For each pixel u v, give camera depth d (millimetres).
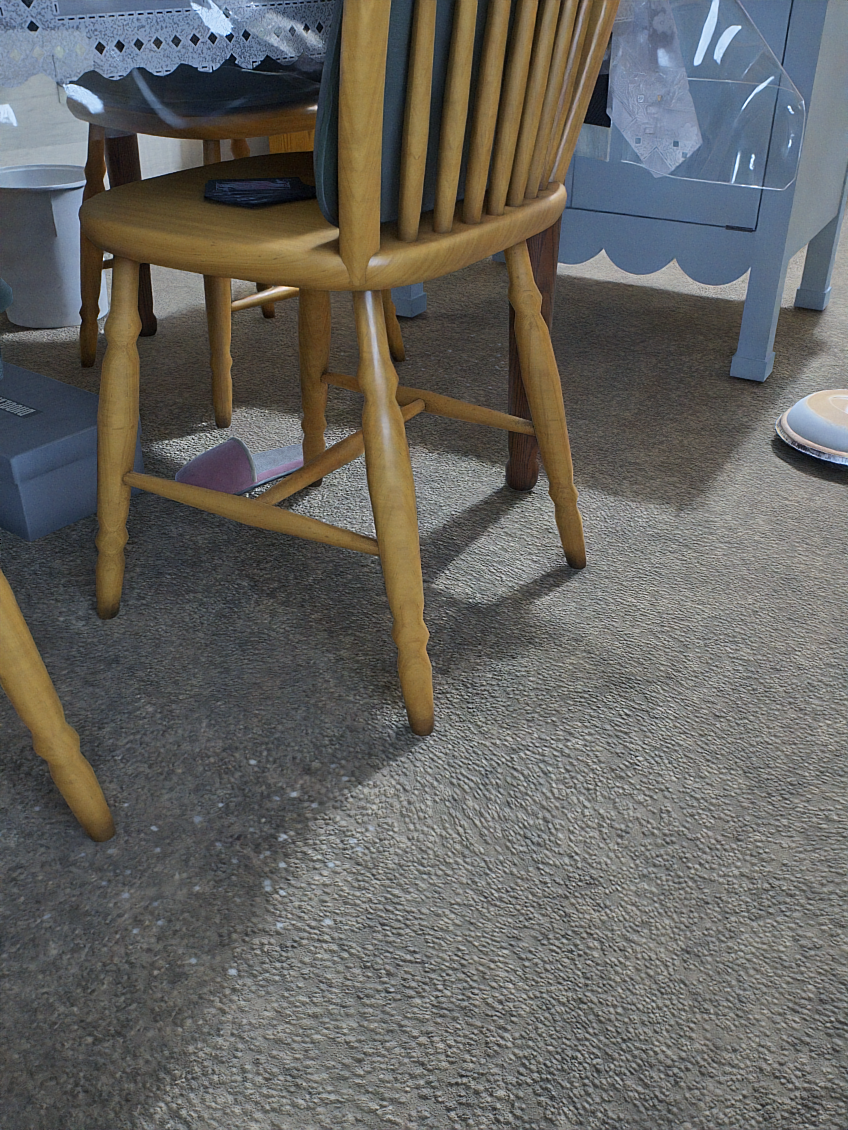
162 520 1402
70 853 891
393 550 958
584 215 1873
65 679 1100
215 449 1471
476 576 1285
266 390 1809
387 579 974
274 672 1113
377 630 1183
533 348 1151
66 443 1340
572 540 1277
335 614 1210
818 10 1560
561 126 1022
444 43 823
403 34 773
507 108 899
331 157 788
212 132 1494
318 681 1100
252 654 1141
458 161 859
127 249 916
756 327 1811
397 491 939
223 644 1157
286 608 1220
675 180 1769
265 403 1758
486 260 2558
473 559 1320
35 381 1506
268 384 1833
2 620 793
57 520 1371
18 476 1298
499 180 934
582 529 1282
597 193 1844
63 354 1956
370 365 910
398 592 973
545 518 1416
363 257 827
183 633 1174
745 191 1722
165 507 1434
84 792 875
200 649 1148
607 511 1435
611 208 1844
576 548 1284
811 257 2174
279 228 903
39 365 1905
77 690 1084
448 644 1160
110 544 1142
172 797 950
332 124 772
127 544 1345
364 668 1121
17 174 2117
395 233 891
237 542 1352
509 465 1468
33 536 1349
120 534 1145
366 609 1220
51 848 896
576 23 977
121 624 1189
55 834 910
